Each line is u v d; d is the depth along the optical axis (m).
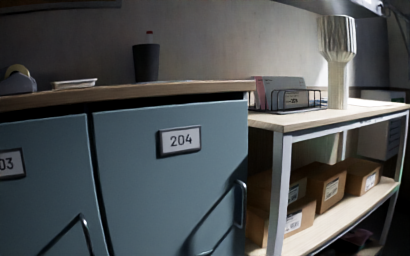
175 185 0.490
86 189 0.407
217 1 0.896
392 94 1.304
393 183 1.079
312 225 0.827
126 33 0.758
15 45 0.594
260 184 0.797
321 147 1.305
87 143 0.400
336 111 0.771
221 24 0.917
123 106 0.780
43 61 0.646
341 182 0.973
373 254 1.091
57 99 0.363
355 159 1.218
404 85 1.610
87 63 0.714
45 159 0.367
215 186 0.535
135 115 0.435
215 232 0.553
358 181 1.002
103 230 0.445
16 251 0.347
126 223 0.449
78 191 0.400
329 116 0.670
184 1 0.834
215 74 0.933
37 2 0.592
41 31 0.627
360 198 0.984
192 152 0.498
